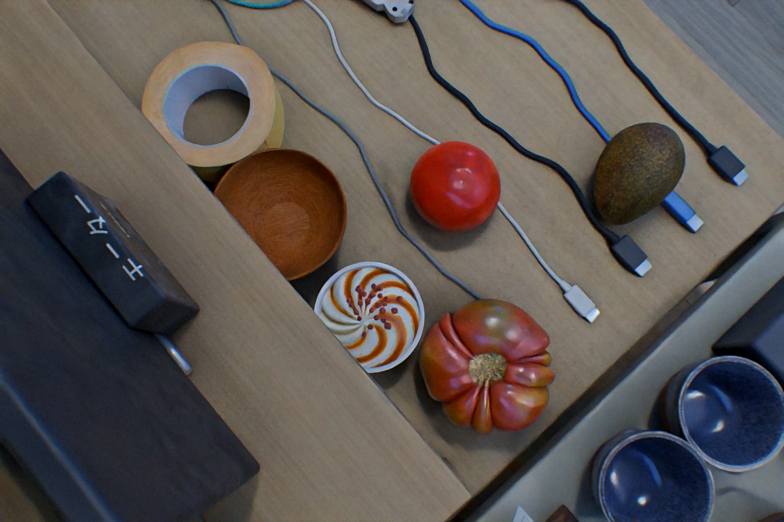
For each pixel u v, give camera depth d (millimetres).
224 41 675
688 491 548
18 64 520
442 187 585
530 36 679
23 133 511
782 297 568
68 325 329
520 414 556
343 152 657
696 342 608
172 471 305
